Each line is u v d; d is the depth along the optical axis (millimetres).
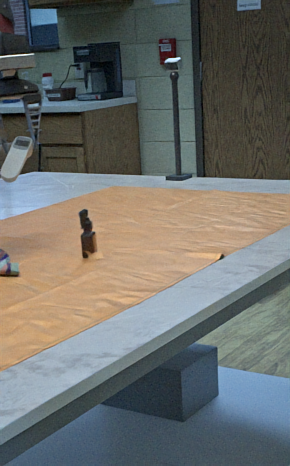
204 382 2330
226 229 1747
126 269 1486
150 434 2206
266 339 3498
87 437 2213
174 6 4927
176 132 2380
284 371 3152
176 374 2214
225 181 2346
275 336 3526
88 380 1015
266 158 4960
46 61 5558
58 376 1020
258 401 2362
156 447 2132
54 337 1158
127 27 5144
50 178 2617
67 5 5310
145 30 5085
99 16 5222
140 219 1906
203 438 2164
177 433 2201
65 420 1005
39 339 1154
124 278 1429
